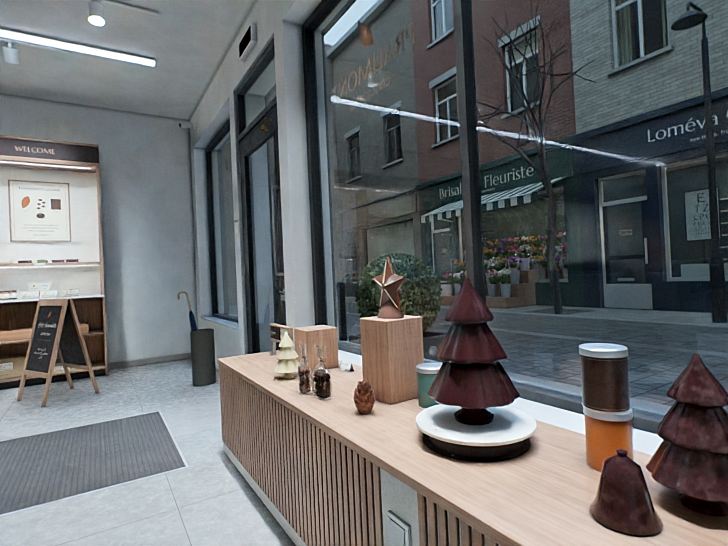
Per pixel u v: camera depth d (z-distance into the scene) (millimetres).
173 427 2816
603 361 884
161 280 5175
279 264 2978
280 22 2745
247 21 3310
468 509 782
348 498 1169
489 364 1047
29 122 4550
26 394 3876
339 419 1300
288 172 2716
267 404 1705
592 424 905
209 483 2016
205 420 2927
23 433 2833
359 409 1332
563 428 1147
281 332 2333
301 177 2759
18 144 4262
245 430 1987
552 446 1037
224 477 2070
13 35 3342
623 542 670
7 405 3537
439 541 849
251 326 3576
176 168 5306
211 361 3944
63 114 4710
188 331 5317
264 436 1751
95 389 3780
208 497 1886
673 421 761
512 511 769
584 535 692
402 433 1164
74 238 4713
